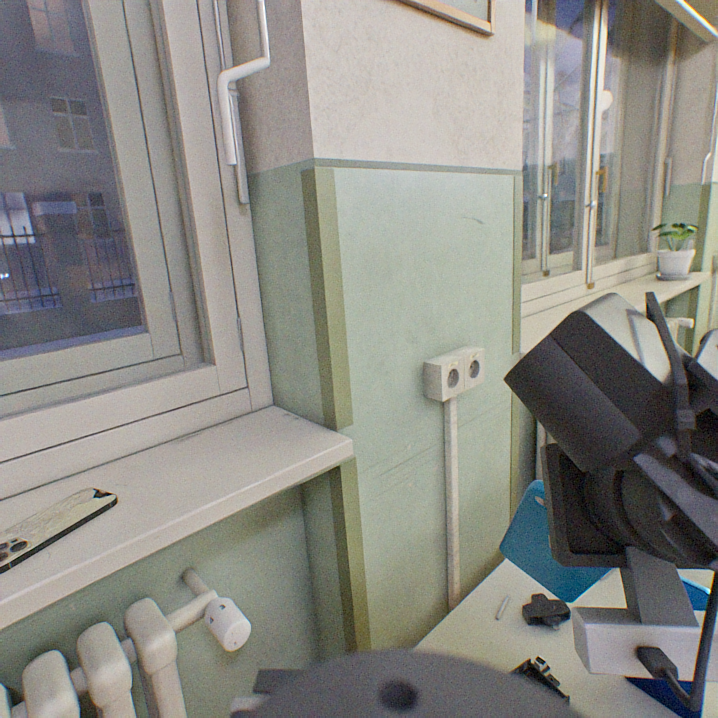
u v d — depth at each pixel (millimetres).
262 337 889
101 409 710
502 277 1072
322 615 974
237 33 752
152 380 767
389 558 927
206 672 834
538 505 381
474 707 70
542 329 1387
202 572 801
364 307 788
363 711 67
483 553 1190
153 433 770
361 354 798
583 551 287
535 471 1658
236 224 821
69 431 685
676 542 194
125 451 743
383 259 803
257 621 897
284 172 739
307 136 679
